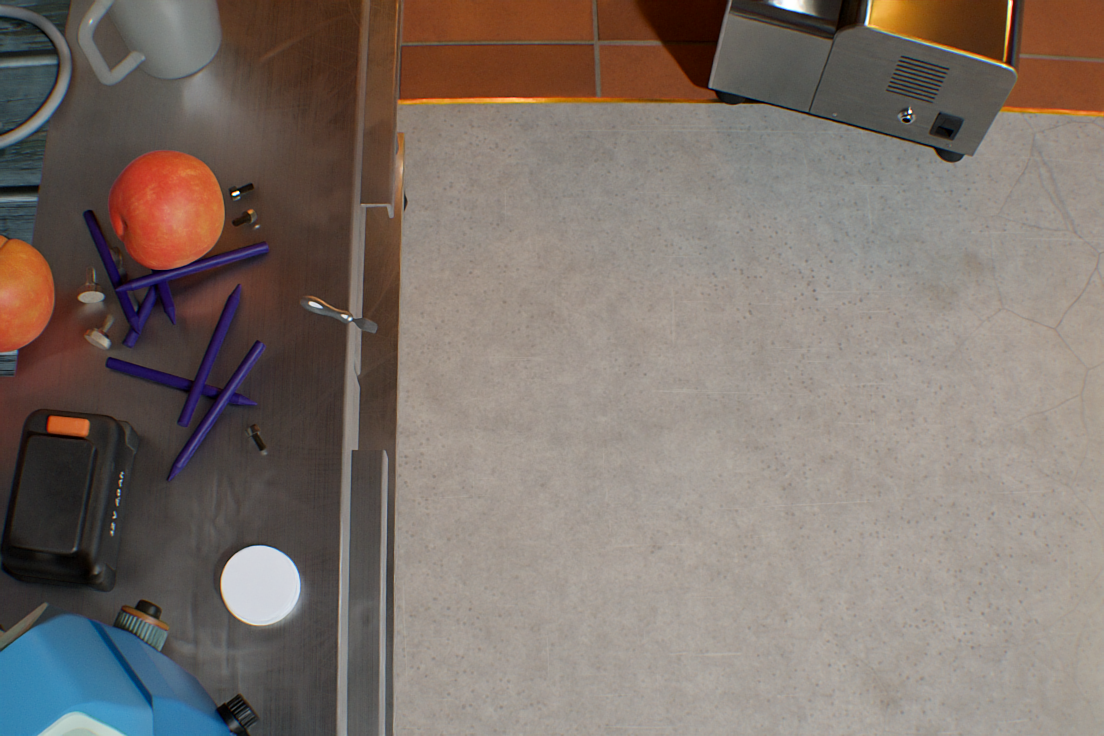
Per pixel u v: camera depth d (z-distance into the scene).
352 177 1.031
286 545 0.936
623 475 1.872
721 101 2.072
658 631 1.801
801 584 1.824
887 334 1.947
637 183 2.022
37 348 0.981
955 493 1.869
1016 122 2.073
